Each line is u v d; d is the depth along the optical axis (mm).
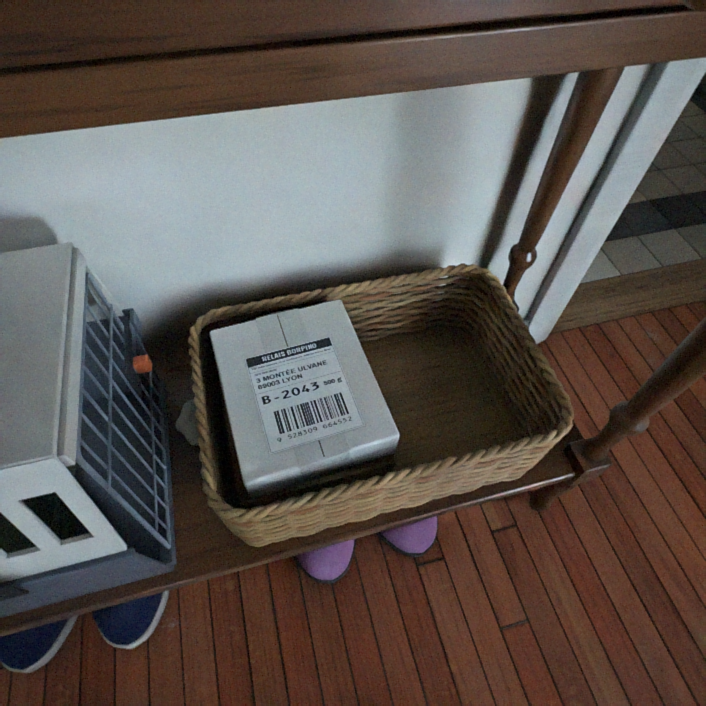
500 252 678
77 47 103
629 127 545
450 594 653
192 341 521
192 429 574
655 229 1086
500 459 482
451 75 132
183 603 638
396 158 507
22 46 100
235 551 515
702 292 980
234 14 106
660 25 137
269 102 125
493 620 637
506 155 543
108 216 473
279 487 460
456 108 479
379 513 532
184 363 691
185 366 645
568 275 741
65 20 99
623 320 933
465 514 714
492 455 459
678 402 833
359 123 464
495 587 659
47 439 304
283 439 451
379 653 614
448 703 585
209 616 630
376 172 515
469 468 481
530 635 628
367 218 563
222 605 637
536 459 513
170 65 112
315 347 511
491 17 121
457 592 654
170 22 104
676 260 1031
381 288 585
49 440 303
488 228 632
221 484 480
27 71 106
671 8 136
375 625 629
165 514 510
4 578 367
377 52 122
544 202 542
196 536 523
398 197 550
